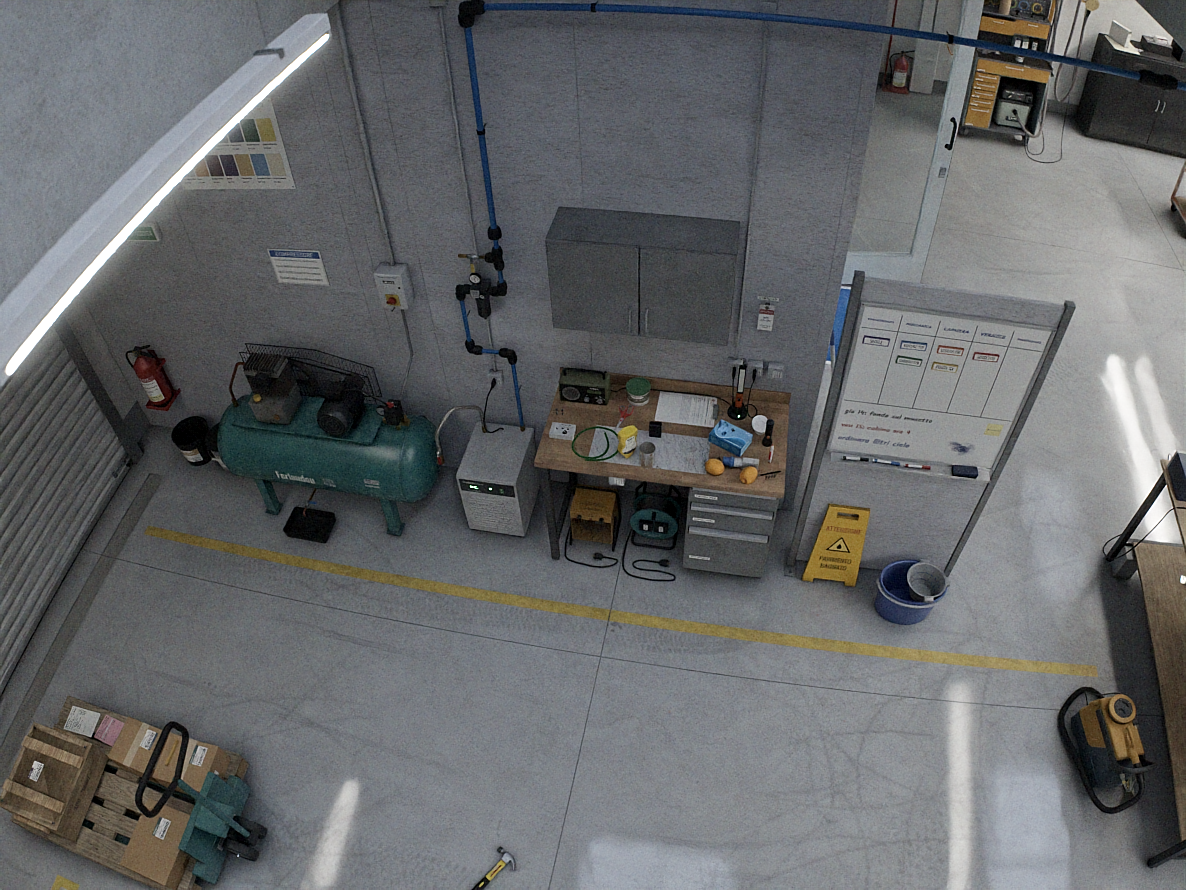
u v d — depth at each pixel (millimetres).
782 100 3040
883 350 3356
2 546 4177
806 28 2799
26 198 1608
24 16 1462
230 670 4309
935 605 4384
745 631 4361
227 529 4967
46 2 1513
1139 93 7402
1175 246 6623
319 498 5105
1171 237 6722
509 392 4606
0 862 3486
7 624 4233
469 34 2996
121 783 3701
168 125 2070
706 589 4550
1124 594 4310
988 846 3464
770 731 3974
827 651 4249
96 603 4613
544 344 4281
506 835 3687
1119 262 6444
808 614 4406
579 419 4214
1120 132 7797
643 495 4646
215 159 3758
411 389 4754
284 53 1721
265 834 3642
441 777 3892
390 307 4153
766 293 3753
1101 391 5410
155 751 2759
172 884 3308
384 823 3735
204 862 3377
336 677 4275
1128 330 5842
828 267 3572
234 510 5067
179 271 4398
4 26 1415
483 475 4493
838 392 3588
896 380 3459
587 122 3291
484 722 4084
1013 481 4923
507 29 3040
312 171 3727
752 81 3009
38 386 4386
